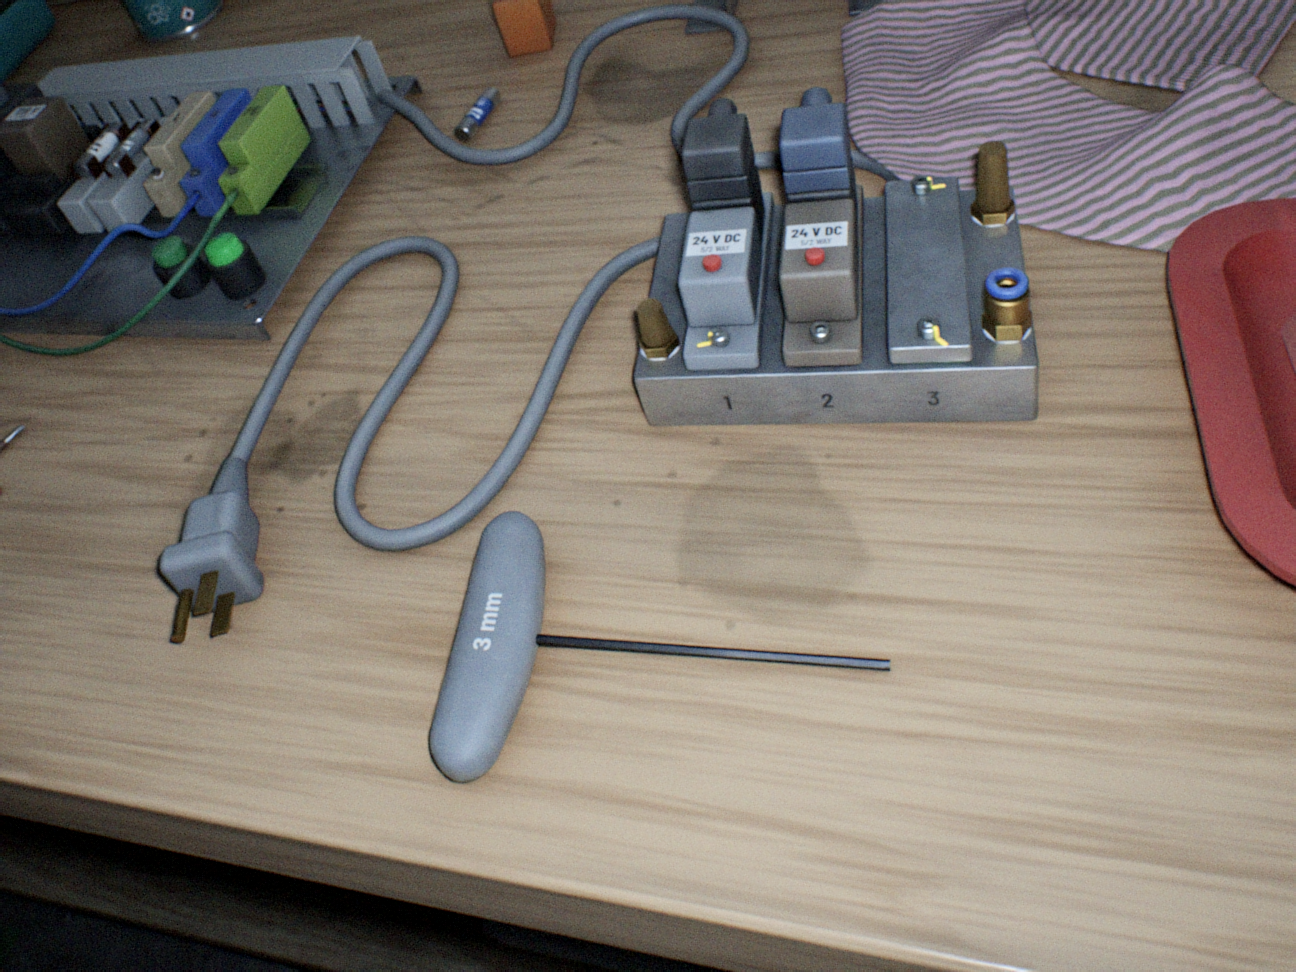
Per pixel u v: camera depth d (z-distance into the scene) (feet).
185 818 1.140
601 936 1.044
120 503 1.497
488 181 1.816
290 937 3.258
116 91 2.114
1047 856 0.890
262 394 1.498
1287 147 1.364
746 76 1.829
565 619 1.173
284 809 1.104
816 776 0.985
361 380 1.543
